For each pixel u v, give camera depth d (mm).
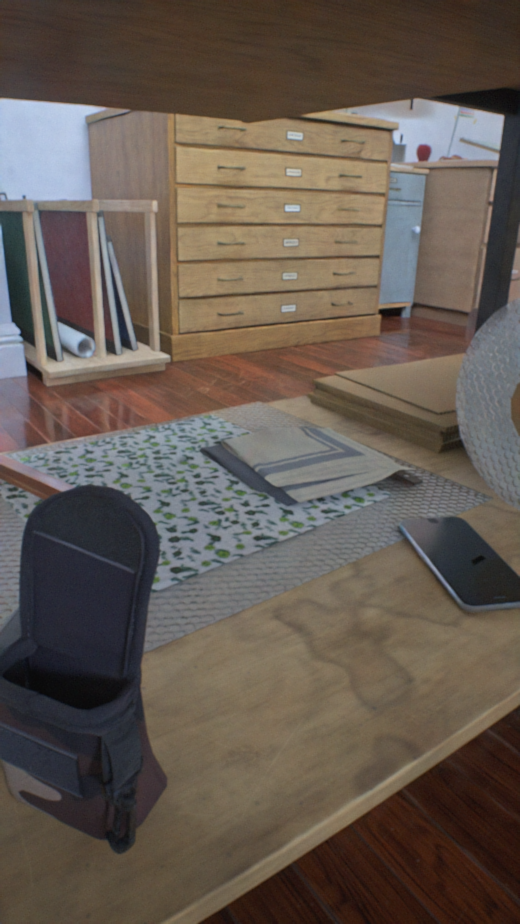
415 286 3201
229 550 526
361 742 342
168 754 332
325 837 301
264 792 311
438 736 347
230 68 462
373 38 366
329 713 362
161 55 423
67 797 279
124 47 401
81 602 285
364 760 331
